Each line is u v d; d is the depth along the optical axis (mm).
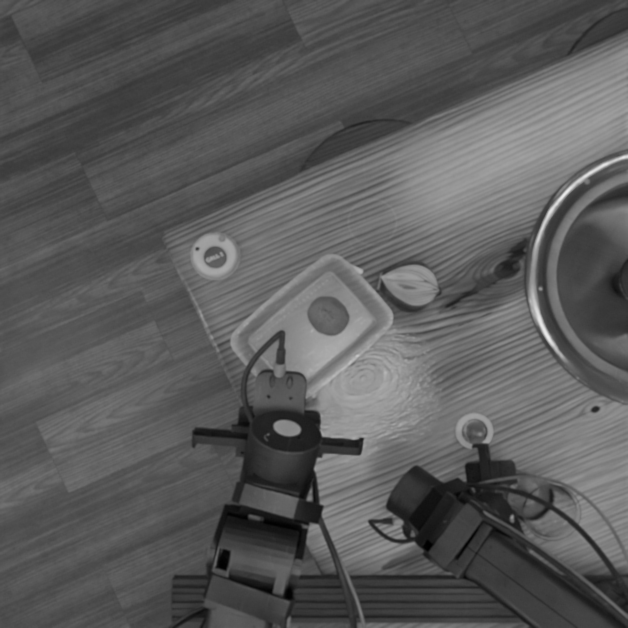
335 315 1012
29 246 1774
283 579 597
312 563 1744
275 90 1788
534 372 1044
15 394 1760
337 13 1795
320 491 1037
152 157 1782
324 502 1037
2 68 1791
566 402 1042
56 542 1746
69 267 1772
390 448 1040
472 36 1793
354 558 1034
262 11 1796
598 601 631
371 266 1050
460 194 1053
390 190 1054
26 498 1751
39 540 1747
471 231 1051
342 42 1793
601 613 638
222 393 1760
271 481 638
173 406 1759
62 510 1749
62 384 1761
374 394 1043
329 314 1009
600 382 1036
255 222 1052
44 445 1755
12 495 1751
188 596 1011
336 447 769
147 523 1748
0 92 1788
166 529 1747
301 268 1050
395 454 1039
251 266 1050
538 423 1041
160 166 1781
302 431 654
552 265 1053
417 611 1010
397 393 1043
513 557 695
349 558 1034
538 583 674
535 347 1045
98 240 1774
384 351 1045
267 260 1050
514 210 1053
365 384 1043
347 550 1034
